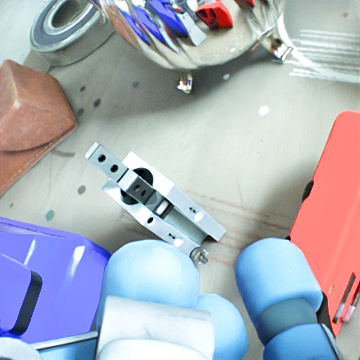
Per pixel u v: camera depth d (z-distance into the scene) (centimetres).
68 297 28.5
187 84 36.8
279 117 32.2
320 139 29.9
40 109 38.9
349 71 31.0
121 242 34.1
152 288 11.4
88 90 43.7
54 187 40.1
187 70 32.8
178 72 38.9
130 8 28.8
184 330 9.0
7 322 21.6
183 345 8.8
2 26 232.0
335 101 30.6
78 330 29.3
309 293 14.7
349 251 21.5
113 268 11.9
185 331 9.0
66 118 40.6
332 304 21.4
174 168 34.7
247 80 35.0
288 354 13.1
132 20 29.6
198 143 34.6
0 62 213.9
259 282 15.1
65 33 45.3
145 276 11.5
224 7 28.0
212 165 33.2
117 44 44.7
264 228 29.2
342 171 22.5
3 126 38.4
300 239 22.1
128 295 11.5
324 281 20.7
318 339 13.3
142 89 40.1
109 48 45.1
